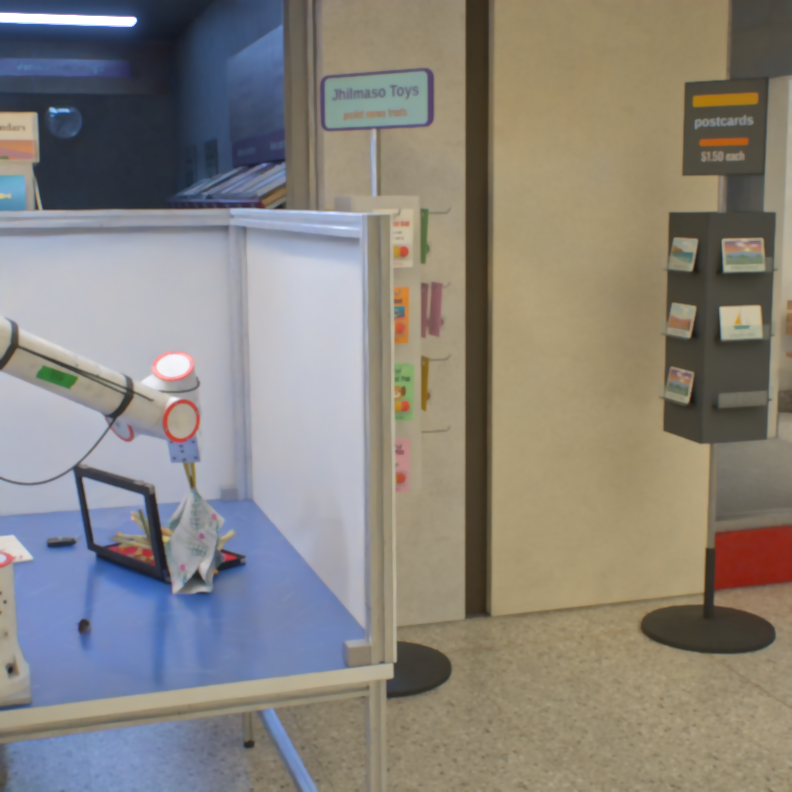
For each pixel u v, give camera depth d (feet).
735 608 15.124
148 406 7.160
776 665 13.284
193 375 7.743
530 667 13.281
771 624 14.356
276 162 21.094
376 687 7.206
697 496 15.475
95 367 6.929
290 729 11.778
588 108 14.289
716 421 13.509
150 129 33.566
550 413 14.716
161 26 30.692
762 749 11.276
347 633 7.637
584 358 14.740
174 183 33.962
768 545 15.969
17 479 10.532
